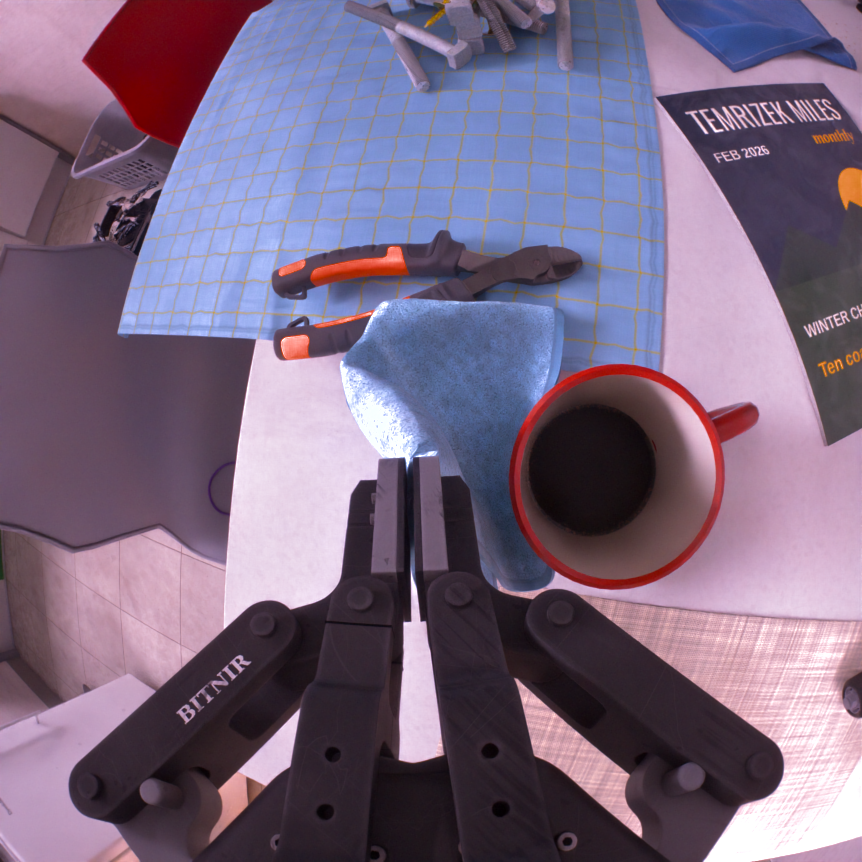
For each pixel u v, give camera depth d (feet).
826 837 0.503
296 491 0.906
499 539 0.727
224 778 0.208
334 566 0.878
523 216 0.817
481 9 0.755
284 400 0.923
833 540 0.632
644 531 0.607
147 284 1.052
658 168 0.751
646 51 0.759
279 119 0.981
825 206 0.635
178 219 1.041
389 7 0.892
